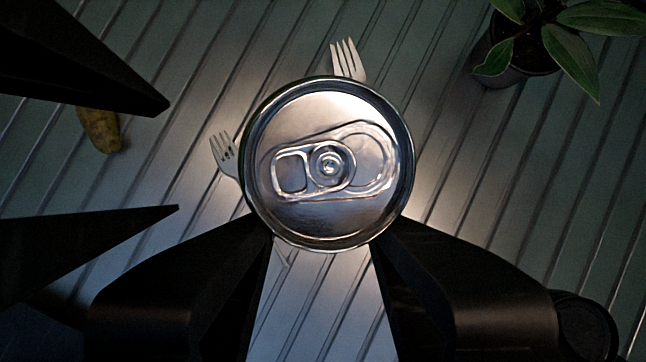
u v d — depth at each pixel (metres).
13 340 0.476
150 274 0.080
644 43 0.605
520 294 0.071
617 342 0.378
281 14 0.583
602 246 0.568
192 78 0.574
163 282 0.077
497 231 0.563
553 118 0.585
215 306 0.082
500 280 0.076
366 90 0.106
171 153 0.555
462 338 0.069
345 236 0.116
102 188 0.546
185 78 0.567
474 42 0.592
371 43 0.585
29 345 0.477
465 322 0.069
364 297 0.546
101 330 0.069
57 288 0.529
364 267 0.562
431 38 0.589
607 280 0.563
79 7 0.572
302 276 0.545
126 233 0.082
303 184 0.111
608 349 0.384
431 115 0.577
